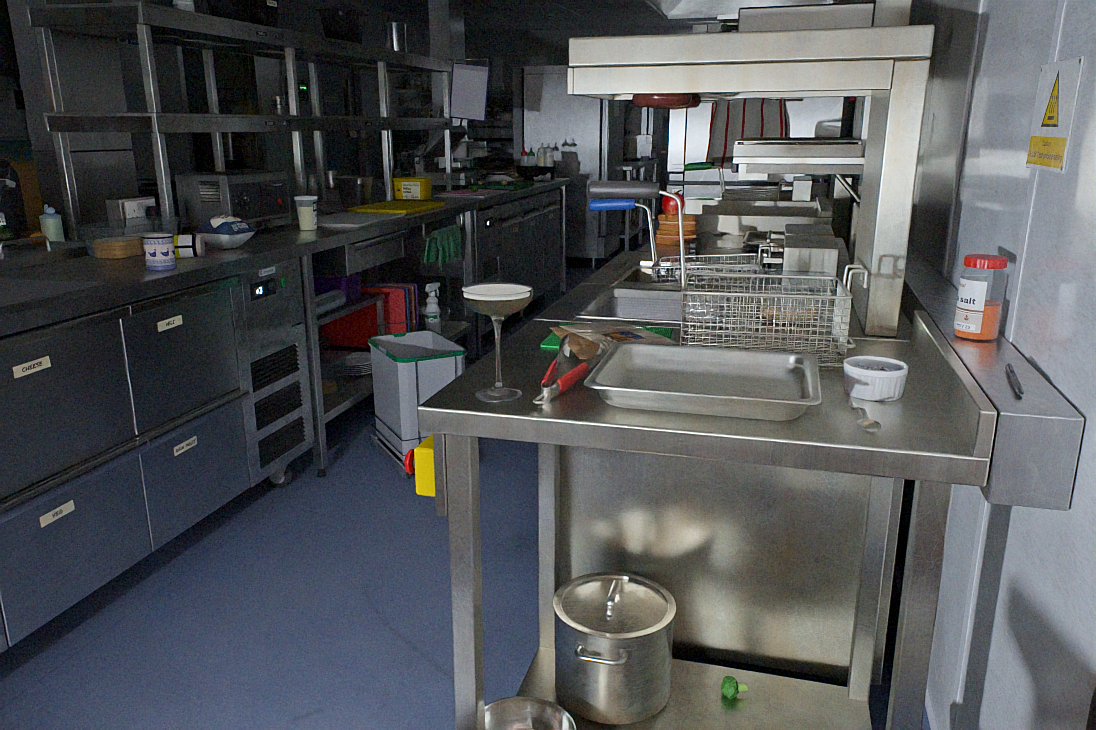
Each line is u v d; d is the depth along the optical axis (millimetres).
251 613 2363
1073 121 1149
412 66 4691
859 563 1757
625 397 1214
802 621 1824
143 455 2331
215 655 2178
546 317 1819
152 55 2774
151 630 2288
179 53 7032
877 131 1696
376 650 2193
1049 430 1024
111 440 2215
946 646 1667
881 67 1516
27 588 2001
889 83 1520
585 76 1656
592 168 7675
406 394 3202
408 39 11113
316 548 2720
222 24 3081
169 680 2083
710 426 1160
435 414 1242
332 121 3855
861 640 1720
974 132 1759
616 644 1626
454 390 1321
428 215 3989
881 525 1647
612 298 2130
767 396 1285
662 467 1817
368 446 3579
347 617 2340
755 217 3134
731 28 2668
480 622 1386
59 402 2048
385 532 2824
